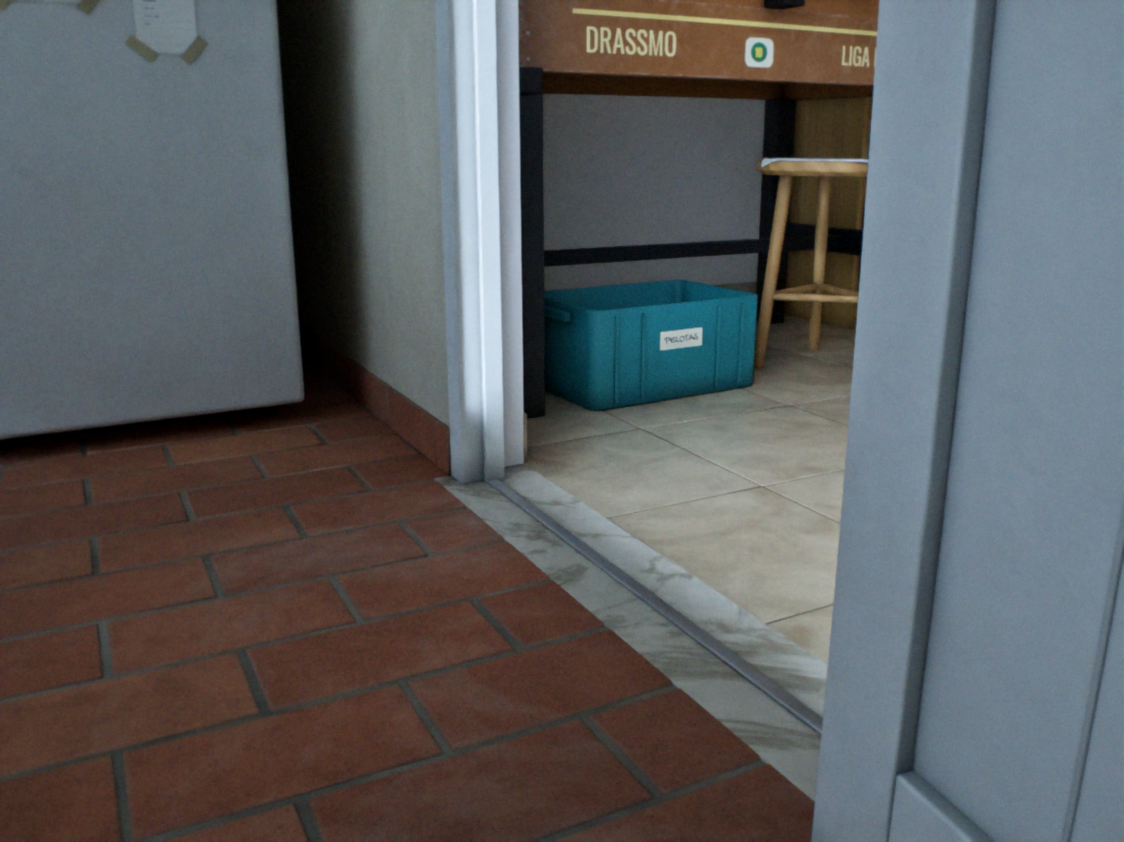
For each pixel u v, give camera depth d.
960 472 0.506
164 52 1.463
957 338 0.495
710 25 1.713
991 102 0.460
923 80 0.485
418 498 1.352
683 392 1.878
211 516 1.290
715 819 0.702
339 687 0.878
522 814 0.709
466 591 1.069
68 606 1.031
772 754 0.777
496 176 1.304
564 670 0.907
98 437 1.641
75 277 1.483
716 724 0.820
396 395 1.629
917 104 0.491
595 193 2.583
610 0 1.613
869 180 0.535
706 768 0.761
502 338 1.431
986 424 0.485
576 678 0.893
